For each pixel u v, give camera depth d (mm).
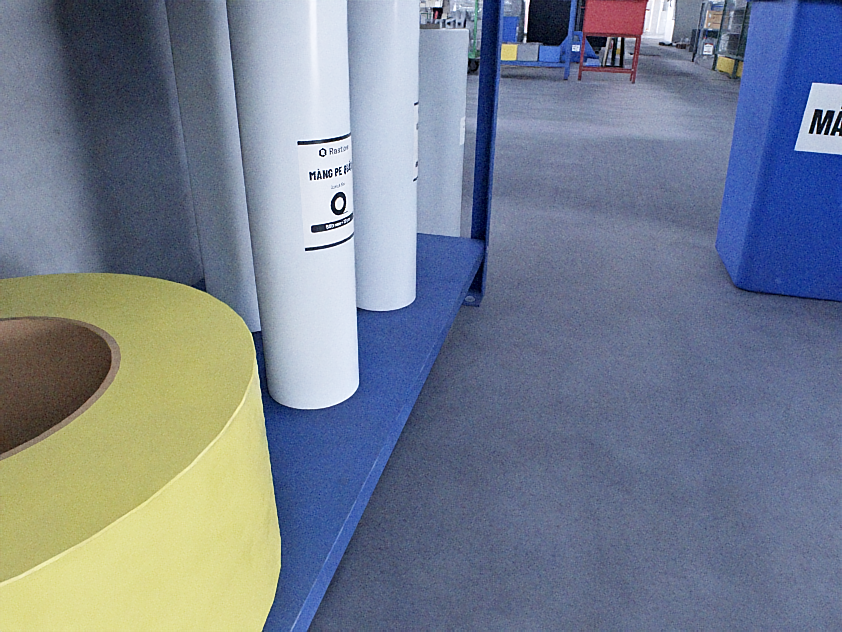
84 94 745
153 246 918
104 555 285
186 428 354
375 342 841
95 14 741
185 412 369
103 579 289
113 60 784
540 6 11239
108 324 471
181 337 454
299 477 593
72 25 709
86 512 292
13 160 659
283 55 524
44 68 680
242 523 393
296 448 633
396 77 783
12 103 647
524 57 6061
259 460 427
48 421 518
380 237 875
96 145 777
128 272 871
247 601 411
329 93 557
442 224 1397
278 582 481
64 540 275
